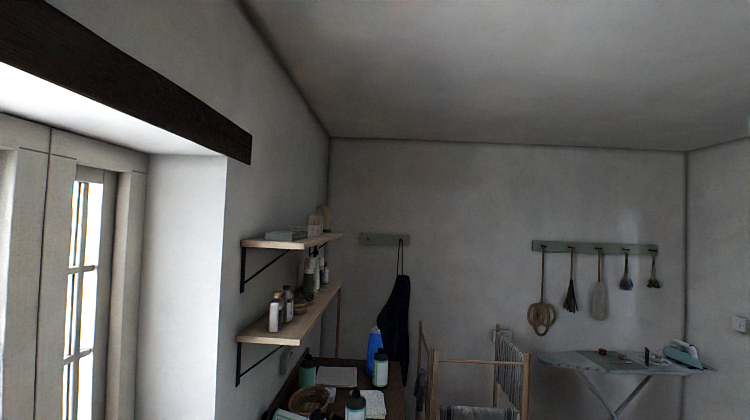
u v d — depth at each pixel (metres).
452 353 2.622
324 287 1.944
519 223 2.649
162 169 0.998
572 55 1.262
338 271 2.671
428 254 2.658
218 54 0.911
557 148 2.664
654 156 2.641
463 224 2.660
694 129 2.061
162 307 0.981
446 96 1.742
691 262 2.551
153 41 0.655
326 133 2.568
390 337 2.620
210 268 0.982
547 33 1.127
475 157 2.679
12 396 0.628
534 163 2.664
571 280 2.546
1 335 0.612
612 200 2.636
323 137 2.456
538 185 2.657
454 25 1.110
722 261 2.300
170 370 0.973
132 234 0.945
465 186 2.672
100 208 0.886
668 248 2.609
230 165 1.015
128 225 0.929
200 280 0.981
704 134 2.151
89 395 0.866
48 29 0.440
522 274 2.632
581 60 1.295
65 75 0.470
